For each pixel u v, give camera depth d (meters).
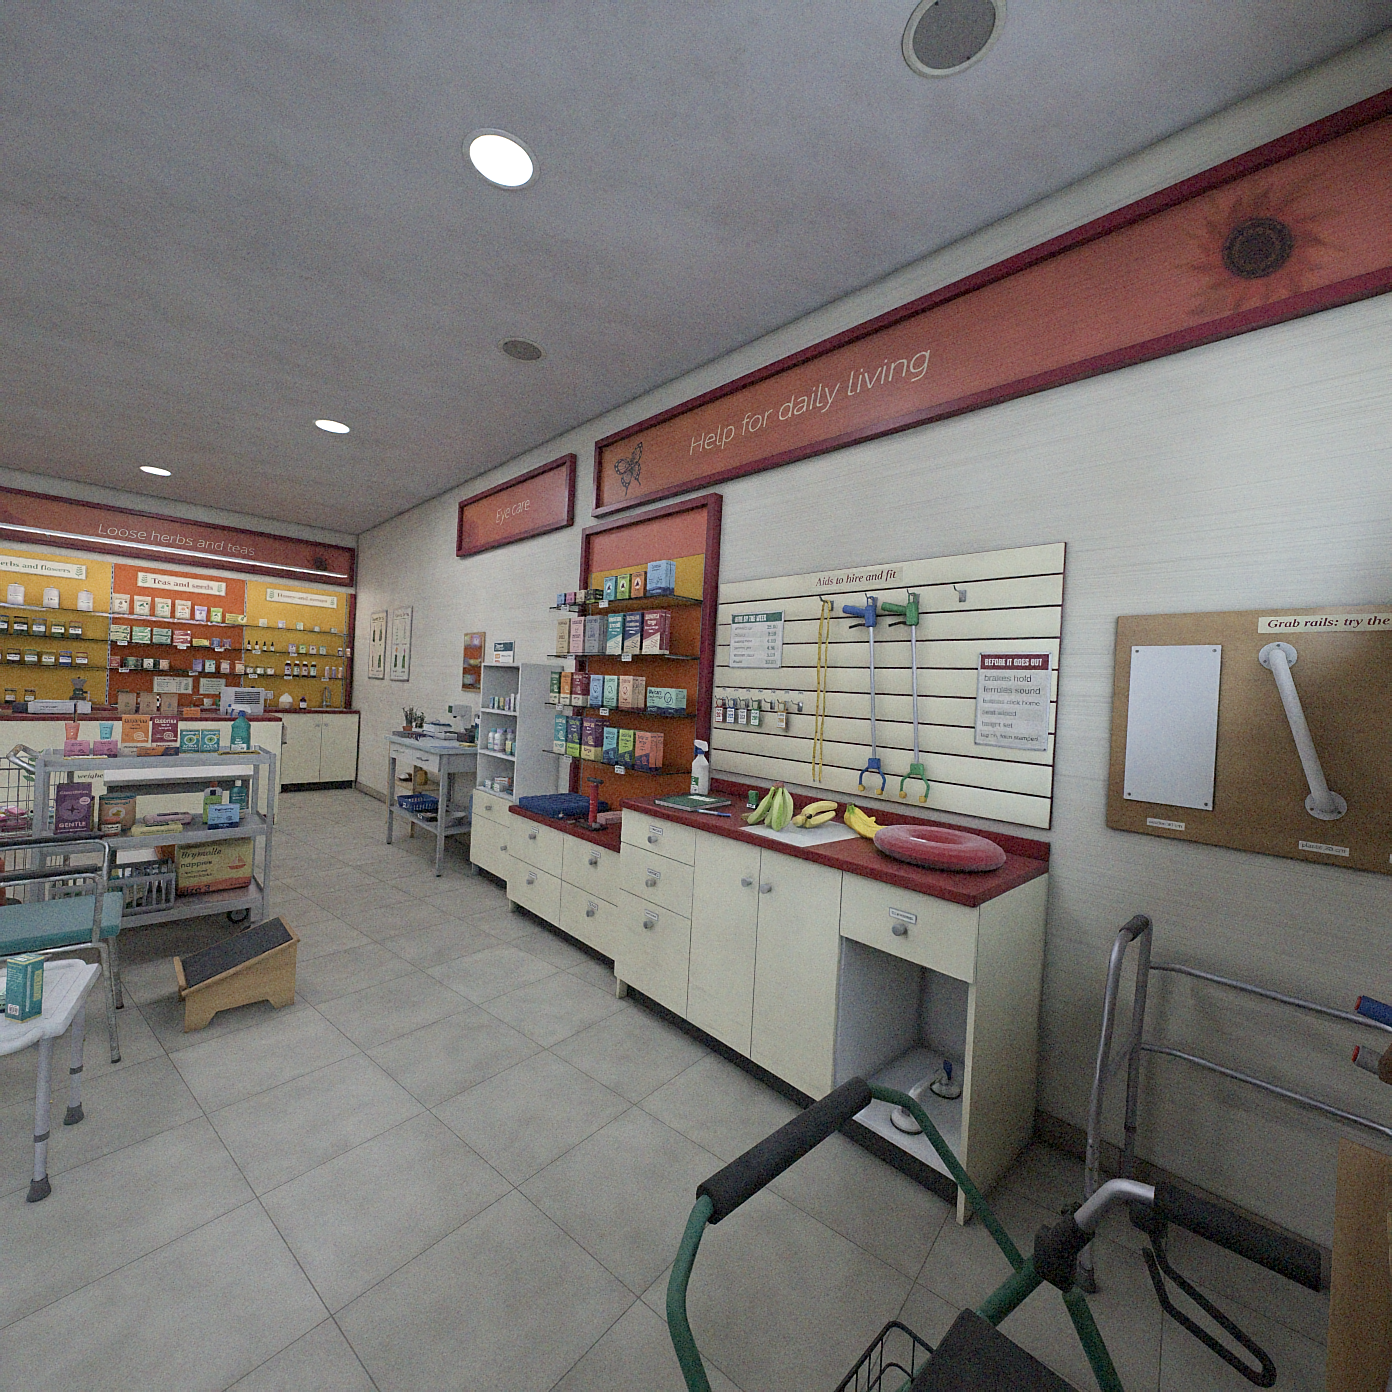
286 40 1.655
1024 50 1.583
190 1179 1.623
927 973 2.222
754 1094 2.086
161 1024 2.311
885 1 1.489
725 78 1.696
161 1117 1.839
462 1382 1.188
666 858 2.456
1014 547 2.066
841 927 1.872
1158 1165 1.734
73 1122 1.793
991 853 1.777
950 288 2.205
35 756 2.753
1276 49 1.550
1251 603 1.633
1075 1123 1.882
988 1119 1.693
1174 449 1.763
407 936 3.204
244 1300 1.320
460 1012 2.502
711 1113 1.981
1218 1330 1.365
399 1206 1.574
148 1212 1.519
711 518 3.028
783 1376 1.228
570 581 4.045
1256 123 1.659
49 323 3.123
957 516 2.209
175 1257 1.408
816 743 2.551
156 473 5.503
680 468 3.267
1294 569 1.576
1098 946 1.855
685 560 3.211
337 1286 1.361
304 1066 2.110
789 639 2.705
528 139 1.919
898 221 2.170
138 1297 1.315
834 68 1.654
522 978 2.816
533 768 3.942
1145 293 1.809
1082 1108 1.870
